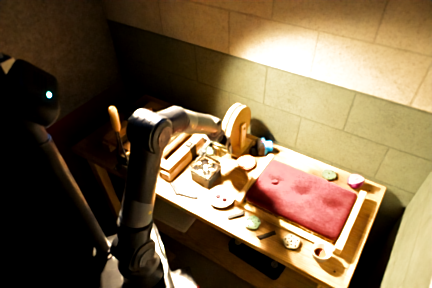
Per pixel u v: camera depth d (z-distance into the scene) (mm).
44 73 770
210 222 1386
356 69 1236
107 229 2310
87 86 1863
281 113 1574
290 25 1266
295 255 1266
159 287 1164
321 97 1397
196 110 1907
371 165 1483
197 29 1523
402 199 1512
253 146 1697
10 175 2686
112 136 1650
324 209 1332
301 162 1611
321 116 1460
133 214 943
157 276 1141
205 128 1119
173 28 1598
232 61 1532
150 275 1096
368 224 1358
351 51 1203
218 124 1214
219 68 1603
